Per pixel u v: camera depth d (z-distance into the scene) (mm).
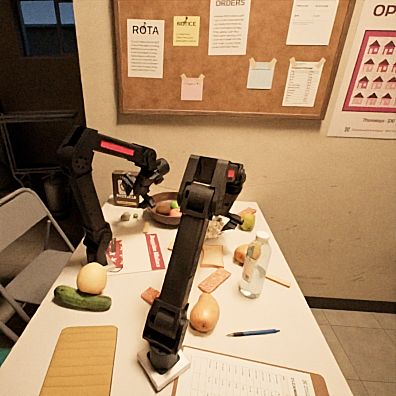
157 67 1056
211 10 952
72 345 596
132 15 982
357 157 1158
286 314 687
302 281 1503
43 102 3343
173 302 504
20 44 3099
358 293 1507
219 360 569
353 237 1343
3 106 3413
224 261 883
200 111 1111
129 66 1063
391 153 1136
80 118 3395
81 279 678
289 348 600
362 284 1475
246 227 1035
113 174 1166
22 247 2107
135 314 684
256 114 1095
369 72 1005
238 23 962
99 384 520
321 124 1110
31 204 1282
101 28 1025
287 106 1077
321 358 578
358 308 1556
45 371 547
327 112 1087
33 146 3630
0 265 1905
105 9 995
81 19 1017
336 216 1298
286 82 1037
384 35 947
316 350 595
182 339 513
